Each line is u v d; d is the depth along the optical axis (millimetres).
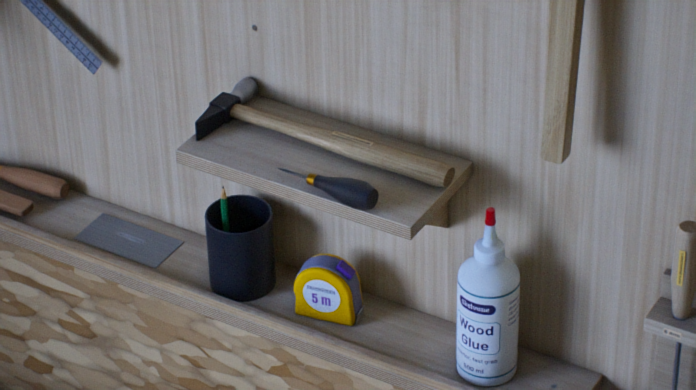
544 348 2271
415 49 2140
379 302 2359
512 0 2038
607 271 2161
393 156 2151
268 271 2361
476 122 2149
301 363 2507
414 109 2186
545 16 2027
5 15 2458
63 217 2514
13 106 2541
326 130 2196
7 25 2466
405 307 2351
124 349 2683
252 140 2223
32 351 2798
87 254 2431
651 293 2145
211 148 2212
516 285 2166
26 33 2455
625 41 1991
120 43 2376
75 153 2525
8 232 2492
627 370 2222
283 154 2199
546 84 2002
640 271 2137
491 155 2162
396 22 2135
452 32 2101
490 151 2160
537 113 2098
